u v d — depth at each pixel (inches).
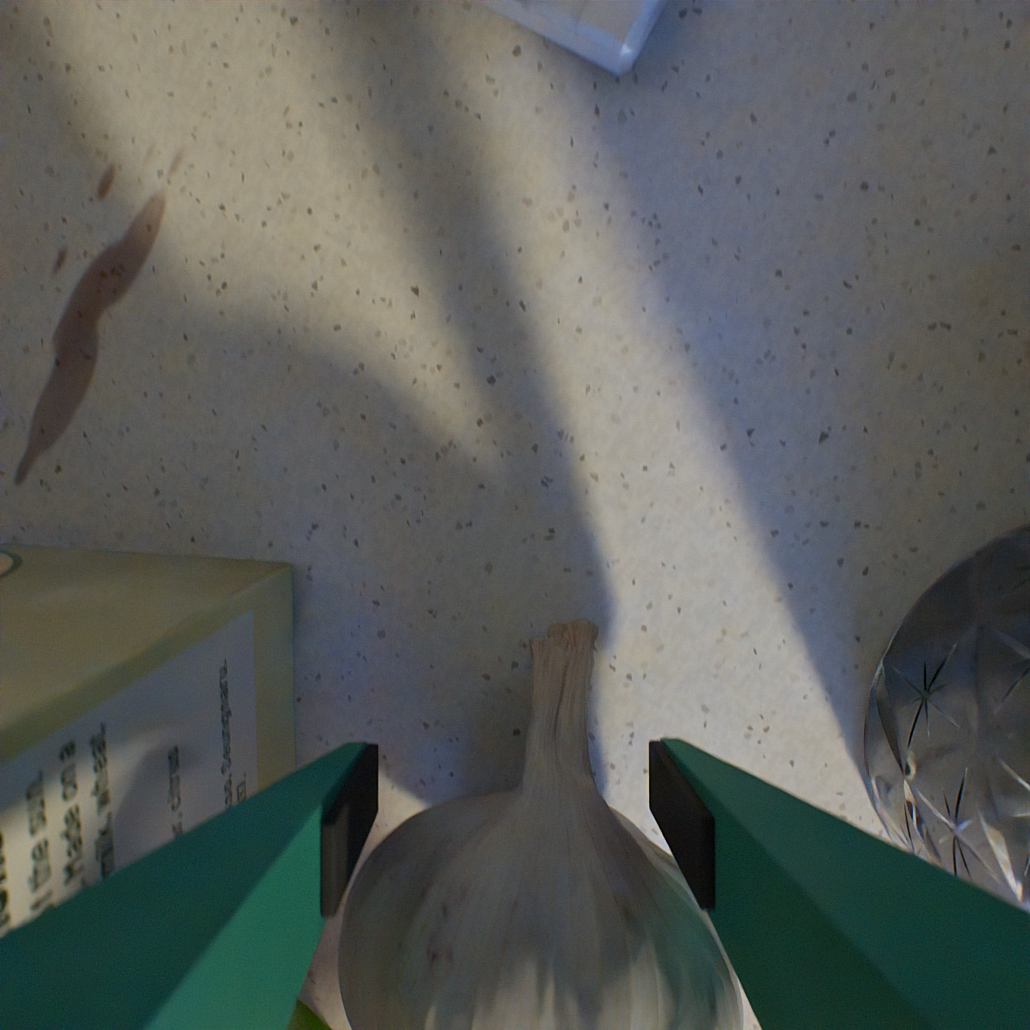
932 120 4.49
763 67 4.56
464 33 4.74
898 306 4.66
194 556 5.38
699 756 4.30
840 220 4.63
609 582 5.14
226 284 5.17
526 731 5.36
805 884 2.53
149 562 5.15
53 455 5.51
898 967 2.00
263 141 5.00
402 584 5.32
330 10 4.82
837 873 2.62
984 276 4.58
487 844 3.86
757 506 4.94
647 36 4.51
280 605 5.18
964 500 4.78
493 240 4.91
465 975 3.41
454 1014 3.35
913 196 4.56
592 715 5.29
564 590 5.18
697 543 5.03
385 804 5.58
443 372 5.07
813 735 5.12
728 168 4.67
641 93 4.67
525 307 4.94
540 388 5.01
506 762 5.42
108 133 5.12
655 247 4.79
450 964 3.44
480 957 3.44
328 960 5.84
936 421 4.73
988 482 4.74
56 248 5.28
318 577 5.39
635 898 3.84
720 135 4.65
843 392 4.78
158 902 2.41
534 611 5.23
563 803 4.15
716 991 3.71
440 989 3.40
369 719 5.50
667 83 4.64
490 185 4.86
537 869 3.77
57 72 5.10
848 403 4.78
